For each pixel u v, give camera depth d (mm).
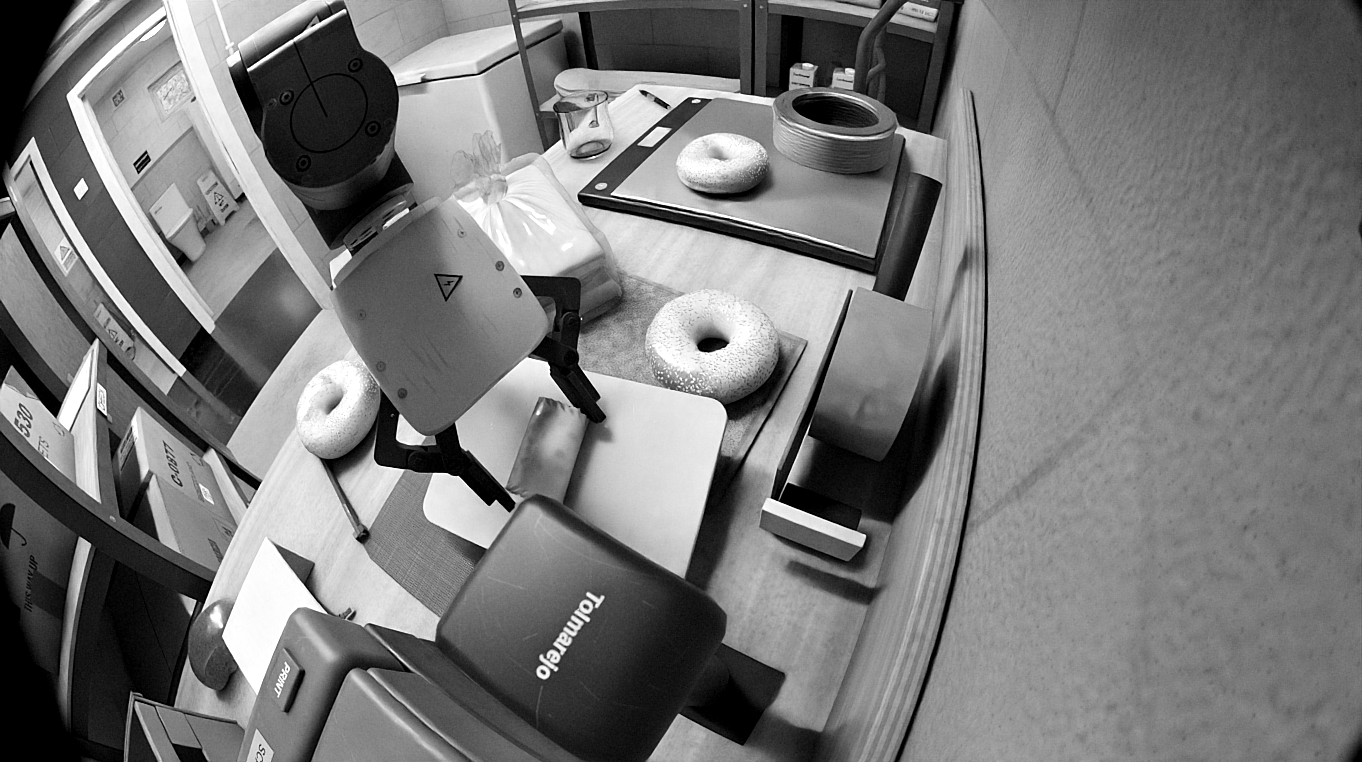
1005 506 182
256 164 1133
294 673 123
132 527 180
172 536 298
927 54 1243
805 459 351
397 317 197
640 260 482
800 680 260
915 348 251
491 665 108
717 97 731
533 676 108
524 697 104
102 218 739
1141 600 71
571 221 420
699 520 280
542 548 129
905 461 346
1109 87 134
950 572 203
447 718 152
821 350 409
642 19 1515
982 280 318
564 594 122
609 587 124
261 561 230
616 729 103
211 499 521
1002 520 180
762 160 493
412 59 1513
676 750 234
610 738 101
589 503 288
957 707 138
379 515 322
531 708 102
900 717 165
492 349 235
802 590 295
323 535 309
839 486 337
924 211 307
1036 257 224
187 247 2303
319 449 323
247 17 736
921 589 200
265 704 112
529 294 247
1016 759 85
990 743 103
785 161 551
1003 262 292
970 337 287
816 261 475
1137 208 115
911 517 269
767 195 506
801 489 307
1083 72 163
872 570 300
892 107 1464
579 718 102
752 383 356
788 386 389
